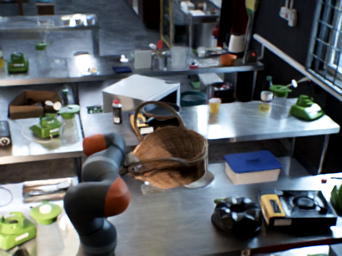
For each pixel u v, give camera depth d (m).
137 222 2.723
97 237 1.846
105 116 3.929
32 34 6.316
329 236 2.645
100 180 1.878
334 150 4.242
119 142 2.093
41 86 6.539
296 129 3.769
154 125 3.609
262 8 5.340
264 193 2.823
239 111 4.050
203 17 6.468
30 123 3.797
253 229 2.634
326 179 3.107
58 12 10.043
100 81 6.735
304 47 4.548
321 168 4.036
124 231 2.653
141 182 4.154
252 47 5.713
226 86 6.021
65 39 8.426
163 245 2.556
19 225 2.507
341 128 4.100
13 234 2.492
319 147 4.481
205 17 6.474
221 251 2.522
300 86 4.698
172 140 2.502
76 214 1.779
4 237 2.473
